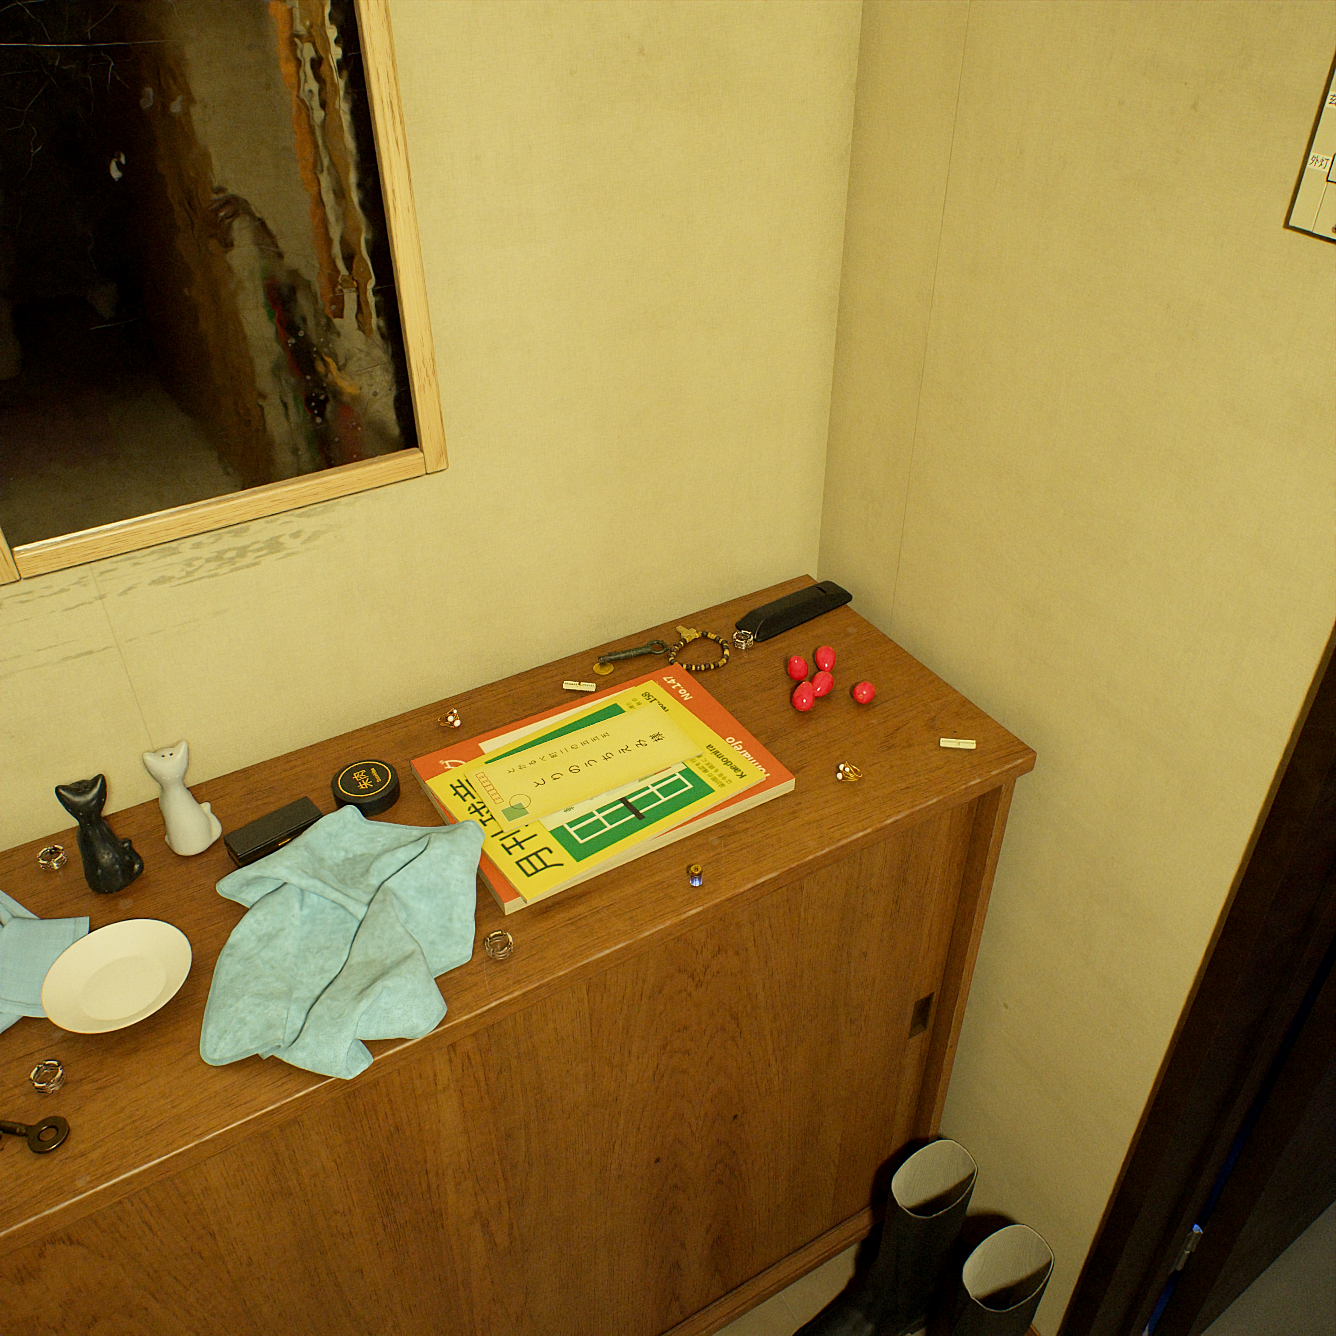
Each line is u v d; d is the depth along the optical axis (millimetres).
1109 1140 1358
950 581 1286
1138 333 981
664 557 1362
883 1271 1591
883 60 1131
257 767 1203
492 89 997
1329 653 924
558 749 1184
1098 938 1263
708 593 1427
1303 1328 1692
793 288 1260
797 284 1260
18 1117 897
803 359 1317
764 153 1160
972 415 1177
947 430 1215
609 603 1355
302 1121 955
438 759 1186
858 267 1255
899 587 1368
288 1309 1076
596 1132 1231
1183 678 1054
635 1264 1428
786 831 1128
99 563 1033
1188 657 1042
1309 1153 1458
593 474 1251
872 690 1265
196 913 1052
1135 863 1179
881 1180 1682
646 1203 1364
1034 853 1310
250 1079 921
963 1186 1565
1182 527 1004
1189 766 1080
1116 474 1047
